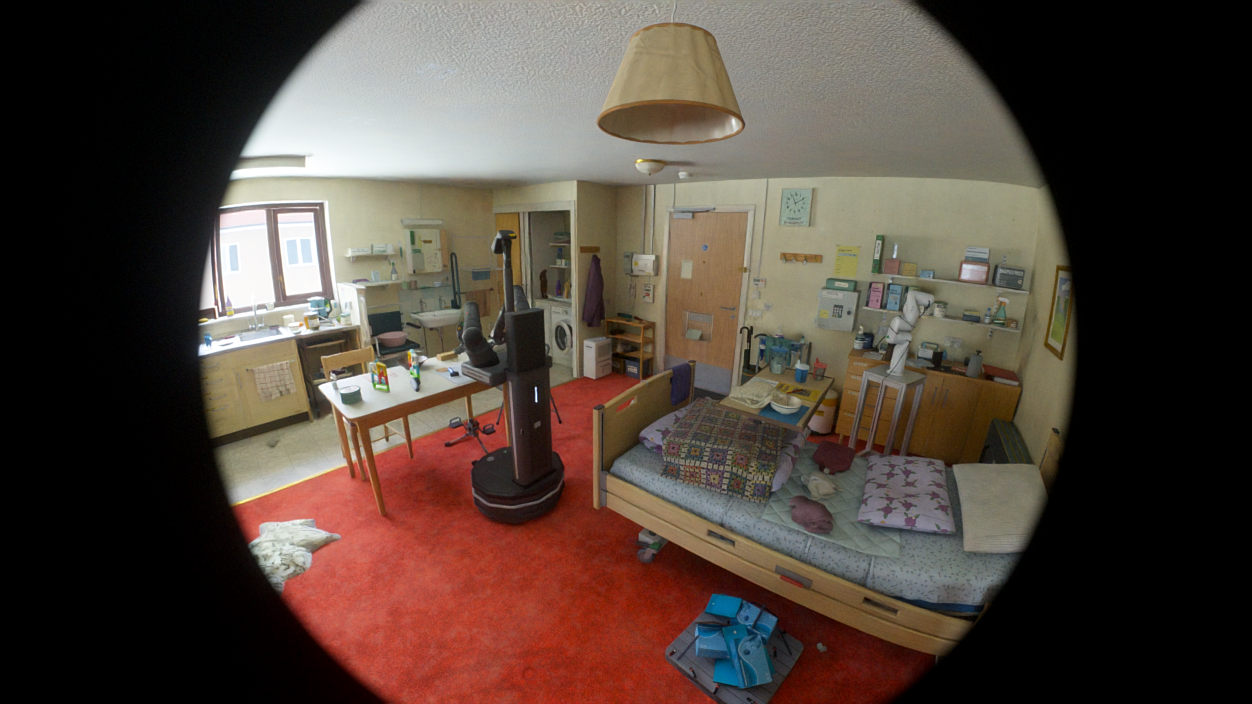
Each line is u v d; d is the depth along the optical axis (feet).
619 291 16.651
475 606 5.663
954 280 9.447
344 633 4.758
